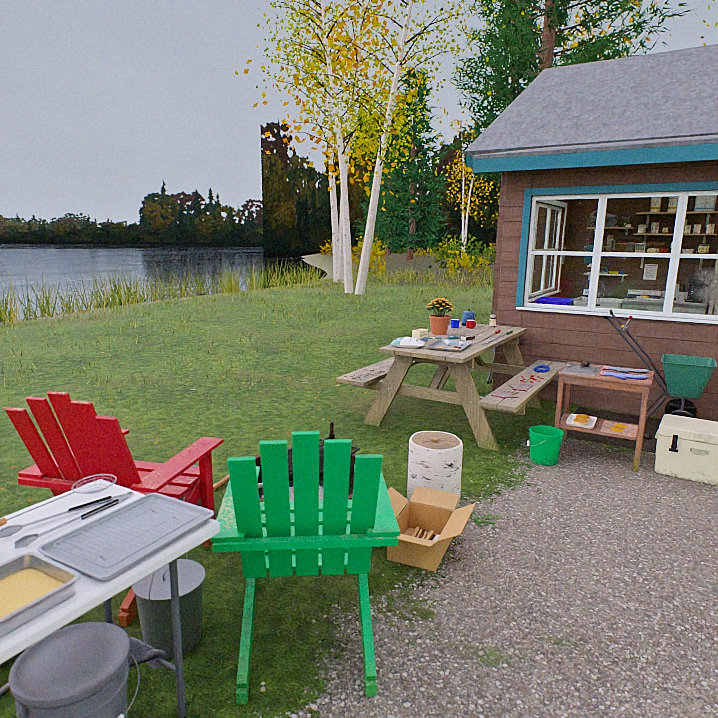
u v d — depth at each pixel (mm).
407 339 4591
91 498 1924
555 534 3183
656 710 2010
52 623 1328
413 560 2846
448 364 4504
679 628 2433
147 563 1557
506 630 2398
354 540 2024
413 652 2263
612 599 2618
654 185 4986
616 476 3977
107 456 2371
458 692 2068
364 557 2163
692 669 2204
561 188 5380
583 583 2735
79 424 2322
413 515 3198
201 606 2297
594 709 2007
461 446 3365
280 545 2004
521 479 3905
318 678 2124
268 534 2056
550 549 3028
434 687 2090
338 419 5137
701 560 2953
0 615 1309
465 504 3524
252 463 1834
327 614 2481
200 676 2128
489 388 6283
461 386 4481
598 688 2101
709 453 3829
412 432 4819
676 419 4108
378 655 2244
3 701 2013
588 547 3055
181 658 1867
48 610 1353
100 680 1620
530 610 2529
